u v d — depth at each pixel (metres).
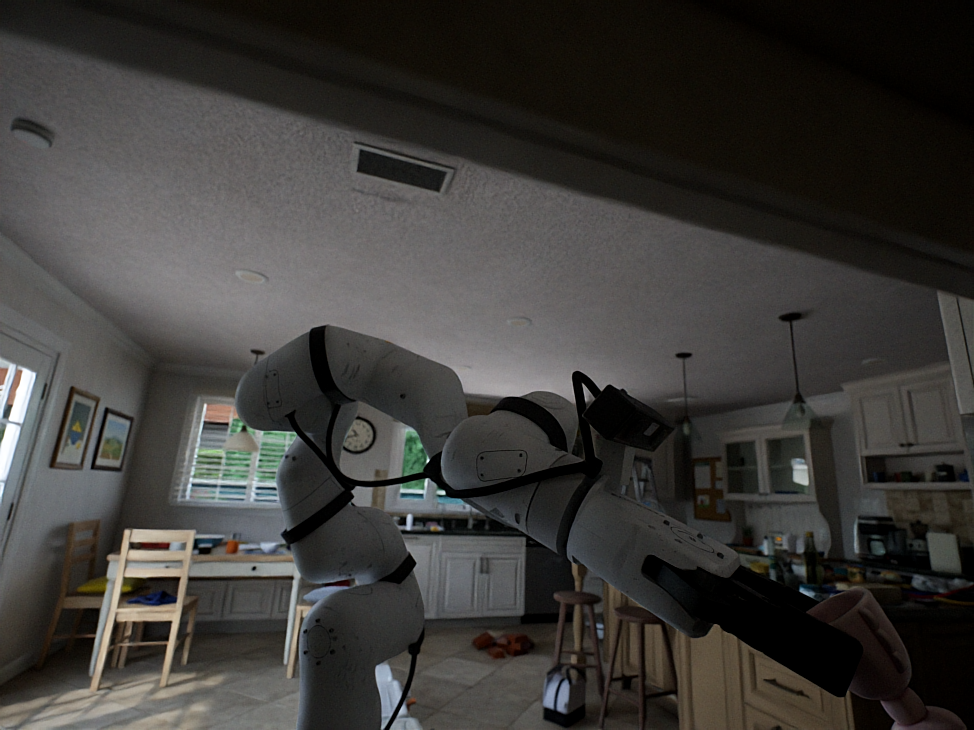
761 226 0.089
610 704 3.171
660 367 4.261
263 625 4.385
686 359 3.991
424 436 0.541
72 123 1.652
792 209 0.084
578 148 0.072
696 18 0.082
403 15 0.062
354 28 0.059
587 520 0.341
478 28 0.066
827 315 2.959
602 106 0.070
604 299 2.882
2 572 2.884
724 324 3.186
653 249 2.289
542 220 2.094
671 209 0.085
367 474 5.393
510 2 0.069
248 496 4.875
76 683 3.099
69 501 3.594
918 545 3.760
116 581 3.160
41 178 1.967
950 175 0.099
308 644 0.550
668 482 6.295
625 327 3.327
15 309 2.714
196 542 3.853
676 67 0.078
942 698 1.941
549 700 2.911
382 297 3.012
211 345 4.250
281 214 2.144
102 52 0.059
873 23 0.086
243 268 2.700
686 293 2.747
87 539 3.710
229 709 2.844
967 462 3.571
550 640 4.538
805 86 0.089
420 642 0.654
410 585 0.669
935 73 0.095
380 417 5.574
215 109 1.559
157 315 3.541
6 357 2.699
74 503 3.672
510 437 0.413
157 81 1.460
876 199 0.088
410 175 1.827
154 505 4.678
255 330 3.777
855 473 4.643
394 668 3.629
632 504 0.359
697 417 6.589
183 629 4.184
